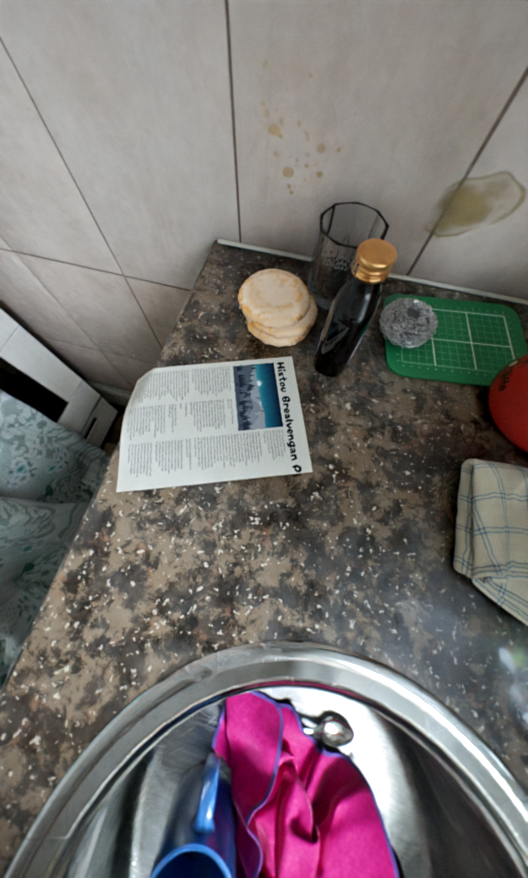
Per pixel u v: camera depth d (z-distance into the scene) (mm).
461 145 263
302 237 383
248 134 298
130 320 679
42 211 459
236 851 293
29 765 212
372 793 301
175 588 255
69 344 898
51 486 943
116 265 525
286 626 245
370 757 331
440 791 281
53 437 892
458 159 273
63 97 312
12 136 365
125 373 993
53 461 902
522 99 230
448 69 227
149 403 321
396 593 254
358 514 279
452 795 255
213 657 235
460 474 294
